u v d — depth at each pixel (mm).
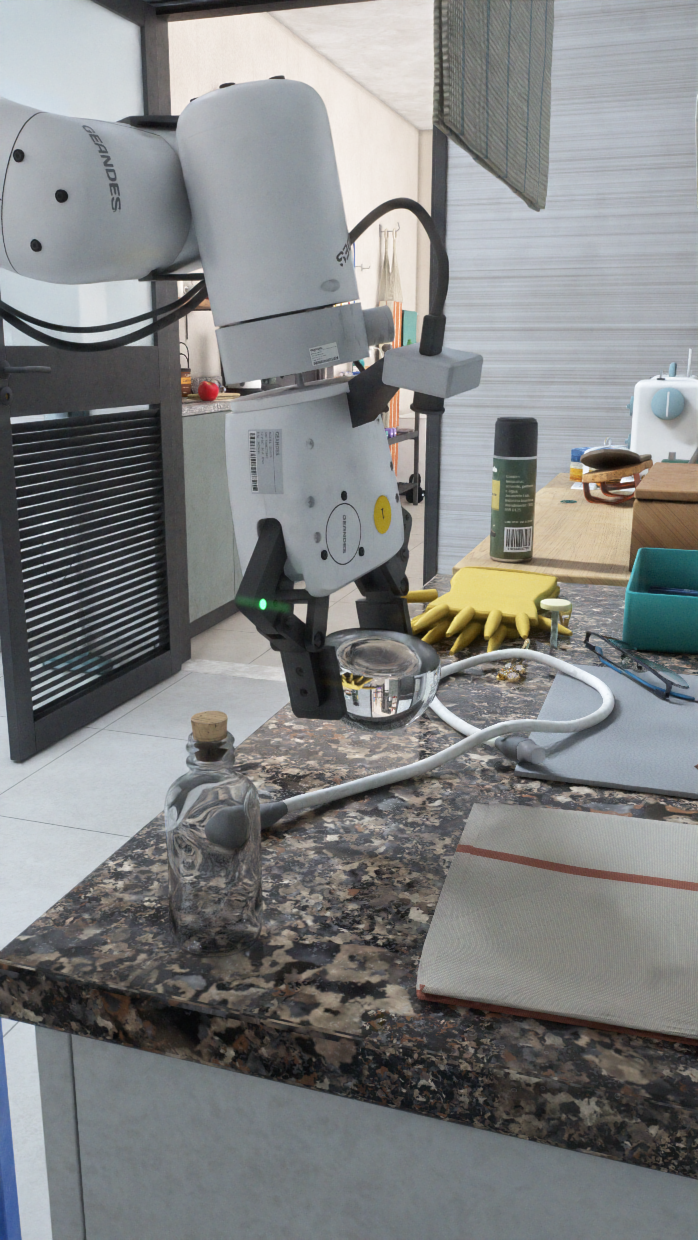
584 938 440
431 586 1113
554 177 2913
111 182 472
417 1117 392
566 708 726
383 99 7074
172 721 3181
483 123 700
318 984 418
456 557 3263
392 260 7333
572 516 1639
